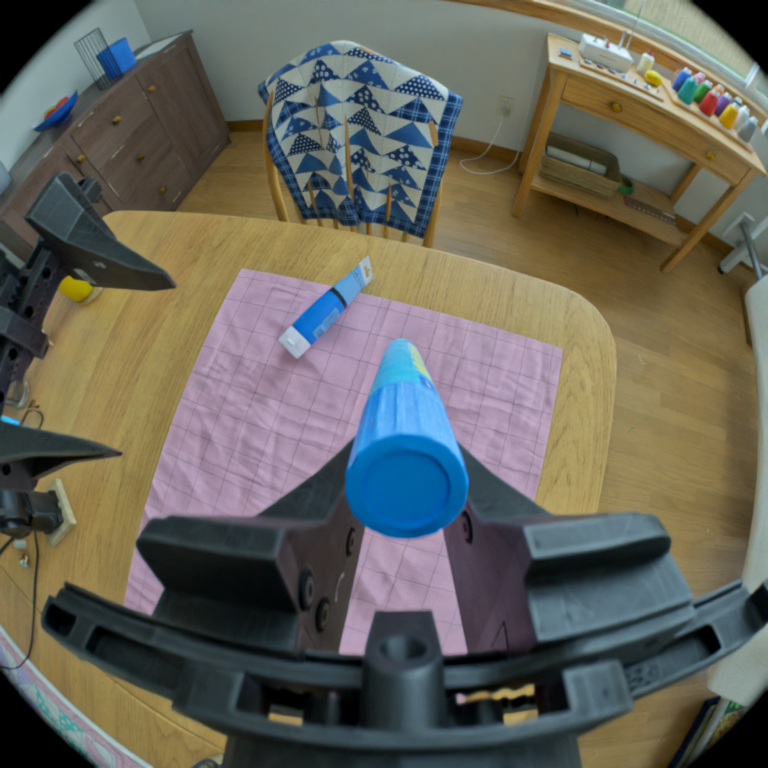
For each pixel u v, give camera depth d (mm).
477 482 84
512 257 1361
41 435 81
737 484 1025
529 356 419
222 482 384
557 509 364
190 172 1488
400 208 697
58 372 439
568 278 1328
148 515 371
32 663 271
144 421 410
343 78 463
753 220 988
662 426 1127
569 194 1227
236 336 441
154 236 511
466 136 1495
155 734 263
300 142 602
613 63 699
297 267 470
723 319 1263
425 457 60
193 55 1067
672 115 668
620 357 1218
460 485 60
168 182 1374
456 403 405
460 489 60
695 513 1012
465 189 1487
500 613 56
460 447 103
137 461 393
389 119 513
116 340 450
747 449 1066
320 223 792
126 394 422
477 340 427
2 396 93
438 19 928
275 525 53
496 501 76
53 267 111
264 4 917
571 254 1366
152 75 942
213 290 466
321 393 414
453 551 92
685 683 771
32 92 617
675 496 1042
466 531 77
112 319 463
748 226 1032
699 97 645
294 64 443
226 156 1659
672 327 1253
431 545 358
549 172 1216
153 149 1184
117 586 339
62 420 413
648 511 1035
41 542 351
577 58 735
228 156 1657
